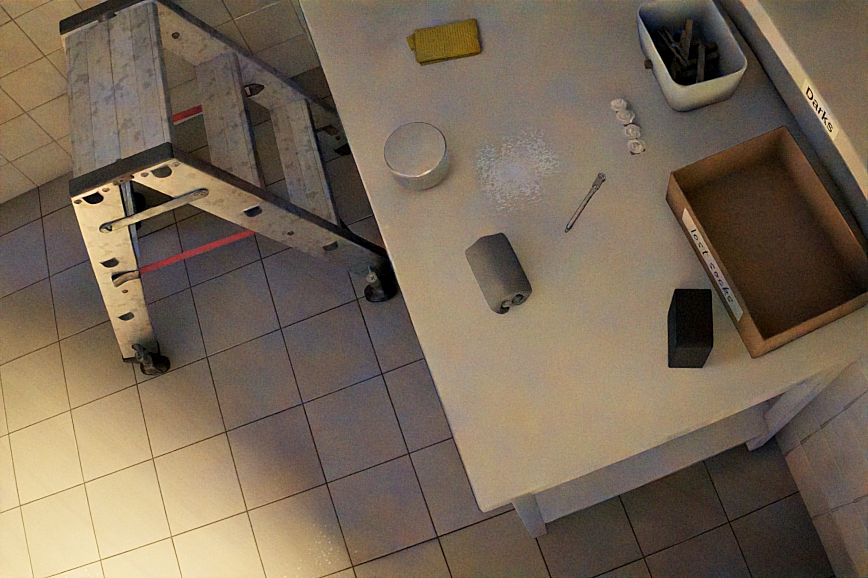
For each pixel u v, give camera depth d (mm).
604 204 1093
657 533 1779
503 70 1191
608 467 1632
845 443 1404
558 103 1158
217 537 1929
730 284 962
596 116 1141
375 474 1926
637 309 1036
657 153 1107
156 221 2268
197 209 2260
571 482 1634
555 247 1082
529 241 1091
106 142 1448
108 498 2004
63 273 2261
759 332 930
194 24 1655
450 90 1193
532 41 1202
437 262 1101
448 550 1839
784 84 1082
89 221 1488
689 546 1757
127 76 1496
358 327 2062
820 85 598
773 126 1095
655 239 1064
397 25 1251
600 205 1093
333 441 1970
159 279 2201
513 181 1125
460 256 1099
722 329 1009
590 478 1631
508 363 1038
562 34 1199
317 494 1930
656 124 1123
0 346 2213
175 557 1926
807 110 1046
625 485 1614
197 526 1946
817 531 1710
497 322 1059
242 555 1904
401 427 1957
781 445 1778
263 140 2305
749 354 992
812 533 1719
